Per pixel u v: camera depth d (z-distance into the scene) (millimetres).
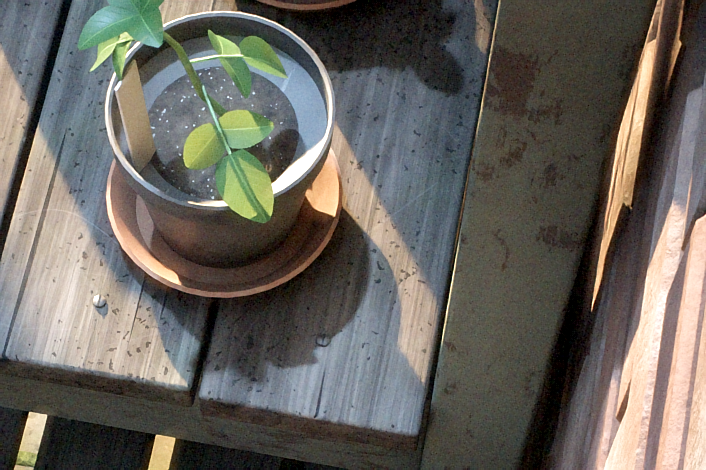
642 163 871
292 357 1088
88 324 1098
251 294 1080
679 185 674
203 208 1005
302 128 1046
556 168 830
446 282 1104
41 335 1096
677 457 560
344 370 1085
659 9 953
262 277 1098
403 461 1194
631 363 752
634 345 753
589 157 817
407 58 1155
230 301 1101
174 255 1106
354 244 1112
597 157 816
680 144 682
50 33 1166
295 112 1051
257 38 1000
